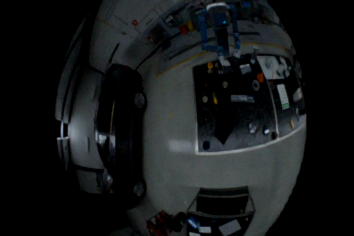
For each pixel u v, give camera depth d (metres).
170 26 2.432
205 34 0.894
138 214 2.604
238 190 1.021
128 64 4.240
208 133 0.961
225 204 0.950
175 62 2.697
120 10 1.095
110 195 3.075
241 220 0.401
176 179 1.924
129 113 2.355
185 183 1.777
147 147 2.713
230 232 0.388
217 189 1.361
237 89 0.837
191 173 1.757
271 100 0.539
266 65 0.554
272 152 0.812
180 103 2.263
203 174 1.609
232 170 1.298
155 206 2.111
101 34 1.463
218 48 0.705
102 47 2.182
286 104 0.346
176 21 2.295
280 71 0.352
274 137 0.455
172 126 2.275
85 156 2.167
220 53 0.723
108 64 1.818
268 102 0.570
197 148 1.000
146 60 4.174
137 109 2.687
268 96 0.572
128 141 2.201
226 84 0.865
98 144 1.347
